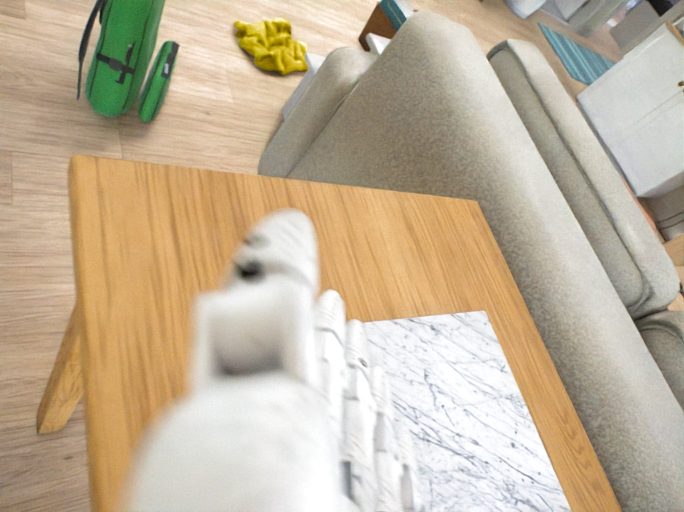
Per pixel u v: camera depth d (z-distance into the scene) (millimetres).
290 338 59
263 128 1676
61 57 1366
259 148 1617
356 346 179
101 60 1175
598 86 3475
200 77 1632
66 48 1391
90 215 371
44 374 967
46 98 1276
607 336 624
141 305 358
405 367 466
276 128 1713
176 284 381
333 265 482
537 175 752
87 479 921
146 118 1351
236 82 1719
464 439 461
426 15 849
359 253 510
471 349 530
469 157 748
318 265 471
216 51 1743
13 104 1217
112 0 1081
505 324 587
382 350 460
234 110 1642
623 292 742
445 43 821
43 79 1299
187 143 1460
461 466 443
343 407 151
